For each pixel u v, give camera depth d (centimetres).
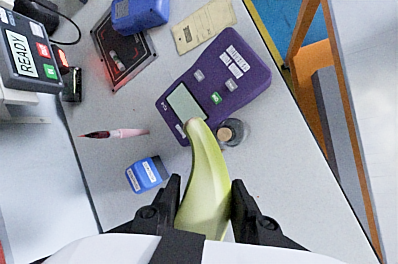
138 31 32.1
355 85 31.5
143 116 34.1
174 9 29.4
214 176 9.9
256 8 104.4
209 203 9.7
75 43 38.8
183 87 24.2
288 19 97.4
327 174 21.3
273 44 101.6
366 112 31.0
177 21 29.3
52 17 45.6
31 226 34.1
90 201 45.5
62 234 37.7
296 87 80.4
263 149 24.5
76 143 45.0
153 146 33.5
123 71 35.3
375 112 30.5
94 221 44.3
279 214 24.1
